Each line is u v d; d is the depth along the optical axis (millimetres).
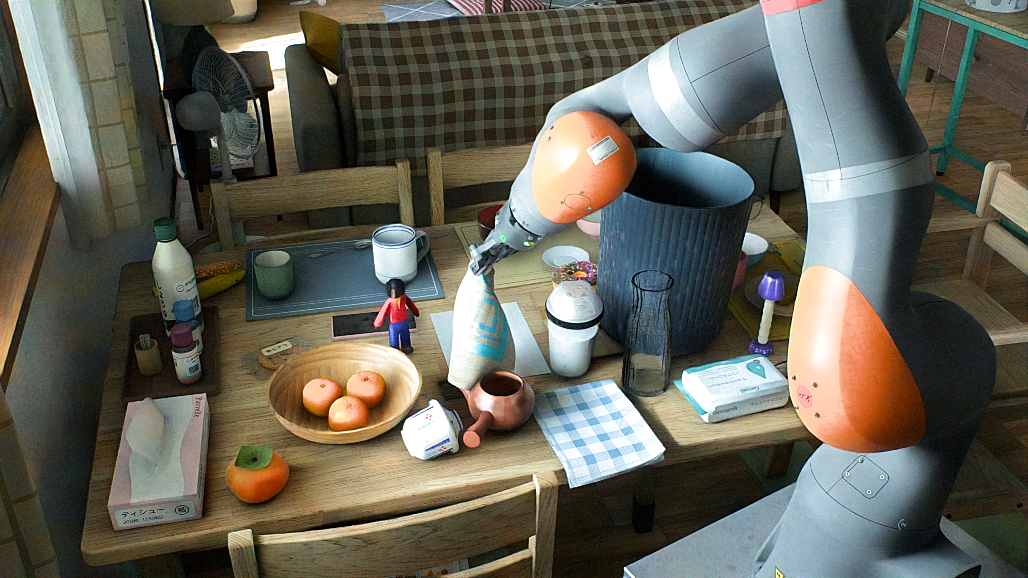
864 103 1048
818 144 1089
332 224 3317
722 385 1617
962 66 3912
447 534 1327
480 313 1590
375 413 1624
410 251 1945
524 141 3266
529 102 3229
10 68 1956
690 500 2504
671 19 3363
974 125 4615
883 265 1066
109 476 1508
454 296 1949
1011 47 4421
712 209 1578
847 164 1075
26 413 1467
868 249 1071
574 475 1513
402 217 2289
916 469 1168
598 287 1770
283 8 6247
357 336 1819
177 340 1646
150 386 1690
